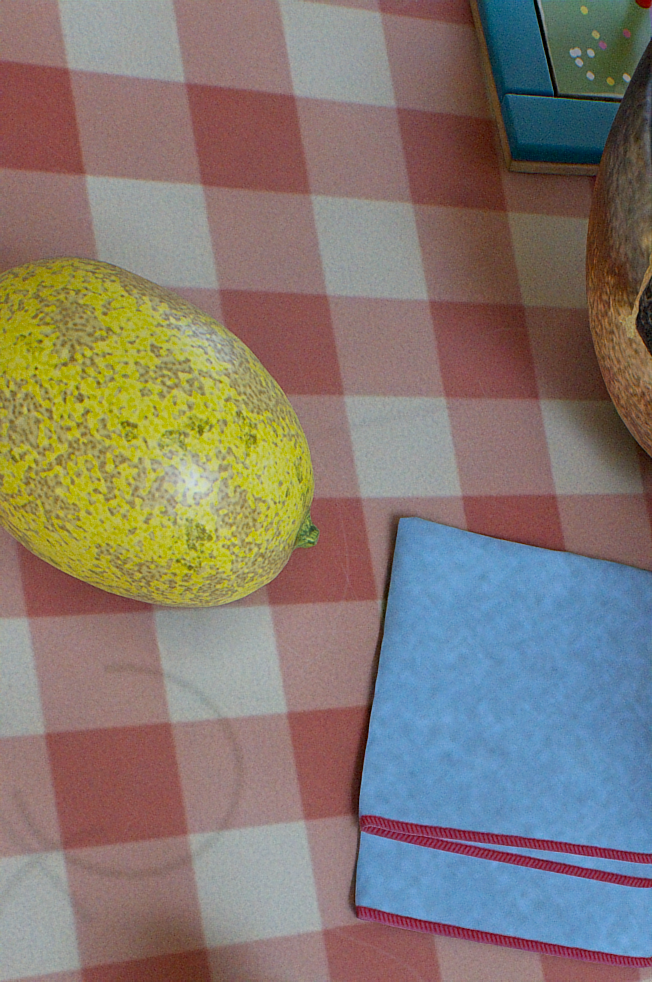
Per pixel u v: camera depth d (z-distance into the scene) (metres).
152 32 0.256
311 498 0.219
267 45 0.265
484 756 0.263
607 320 0.229
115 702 0.238
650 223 0.201
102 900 0.233
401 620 0.258
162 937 0.237
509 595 0.269
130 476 0.182
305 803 0.251
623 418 0.257
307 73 0.268
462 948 0.261
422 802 0.256
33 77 0.245
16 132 0.242
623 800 0.275
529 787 0.266
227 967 0.241
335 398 0.263
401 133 0.276
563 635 0.273
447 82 0.282
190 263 0.254
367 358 0.267
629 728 0.277
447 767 0.259
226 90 0.261
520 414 0.280
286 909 0.247
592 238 0.227
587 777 0.272
